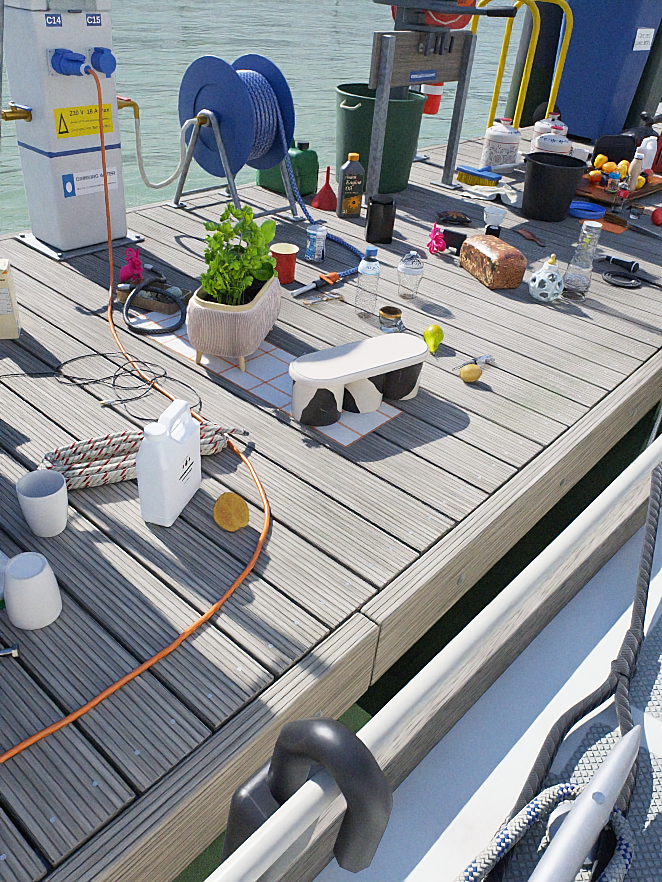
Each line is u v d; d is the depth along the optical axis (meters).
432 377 1.844
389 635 1.201
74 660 1.046
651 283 2.546
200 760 0.934
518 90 5.127
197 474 1.359
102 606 1.135
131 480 1.413
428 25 2.849
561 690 0.503
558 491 1.682
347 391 1.640
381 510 1.387
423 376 1.844
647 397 2.017
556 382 1.877
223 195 2.997
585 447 1.698
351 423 1.632
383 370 1.611
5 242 2.377
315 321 2.062
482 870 0.380
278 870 0.160
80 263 2.278
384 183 3.194
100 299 2.069
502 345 2.033
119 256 2.352
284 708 1.009
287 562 1.250
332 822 0.386
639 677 0.513
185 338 1.907
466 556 1.342
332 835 0.389
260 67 2.586
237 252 1.842
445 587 1.326
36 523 1.220
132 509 1.330
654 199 3.555
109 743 0.944
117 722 0.970
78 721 0.968
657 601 0.576
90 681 1.019
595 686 0.506
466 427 1.659
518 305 2.285
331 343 1.956
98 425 1.546
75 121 2.147
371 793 0.122
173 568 1.215
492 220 2.880
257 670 1.059
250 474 1.446
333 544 1.296
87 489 1.367
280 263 2.226
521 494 1.465
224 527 1.294
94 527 1.283
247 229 1.685
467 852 0.408
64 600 1.138
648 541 0.588
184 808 0.891
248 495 1.391
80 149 2.199
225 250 1.657
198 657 1.070
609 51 4.261
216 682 1.036
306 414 1.592
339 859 0.136
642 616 0.537
